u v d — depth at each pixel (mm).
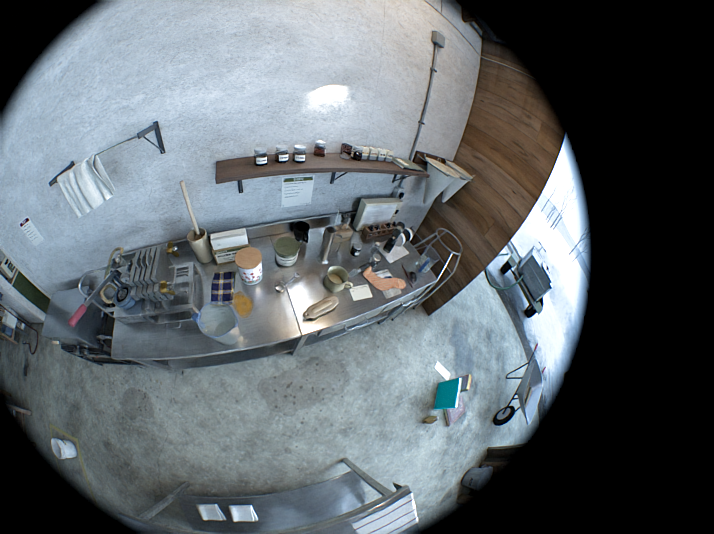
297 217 1177
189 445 860
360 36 375
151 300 713
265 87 561
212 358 1245
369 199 1094
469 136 762
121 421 830
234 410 1138
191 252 1083
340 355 1466
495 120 448
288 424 1073
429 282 944
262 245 1127
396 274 991
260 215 1091
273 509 414
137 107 448
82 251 818
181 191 828
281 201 1051
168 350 691
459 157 950
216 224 1052
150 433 847
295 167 705
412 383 1192
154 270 627
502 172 585
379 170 778
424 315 1658
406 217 1484
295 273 924
